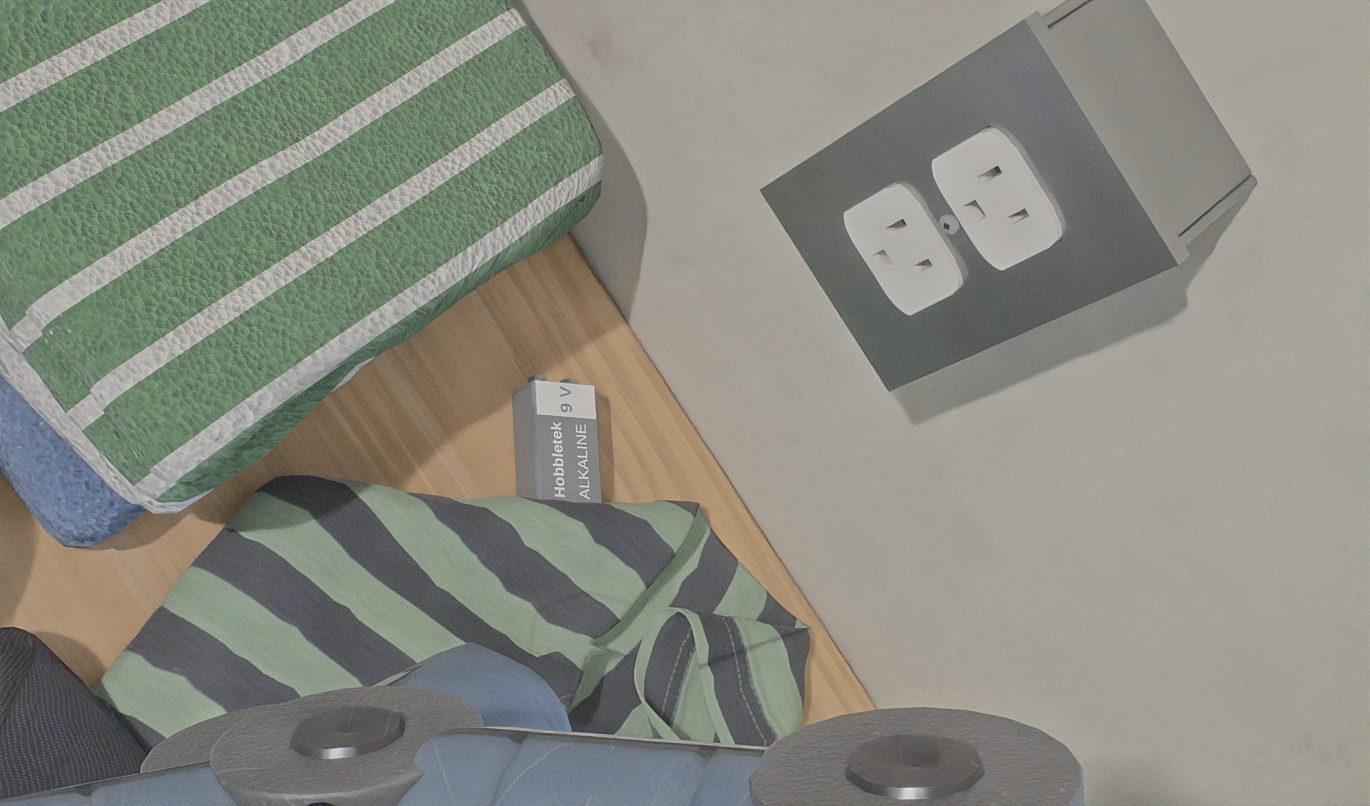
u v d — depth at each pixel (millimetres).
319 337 504
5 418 528
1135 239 451
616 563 631
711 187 620
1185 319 511
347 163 526
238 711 142
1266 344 496
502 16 568
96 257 479
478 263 540
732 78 588
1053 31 448
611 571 631
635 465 670
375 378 626
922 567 641
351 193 524
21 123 480
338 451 611
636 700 639
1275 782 574
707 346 664
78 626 552
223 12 520
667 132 622
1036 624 615
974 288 496
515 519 611
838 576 677
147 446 476
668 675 647
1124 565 573
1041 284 479
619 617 630
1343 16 436
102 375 474
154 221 490
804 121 575
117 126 494
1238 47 459
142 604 564
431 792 102
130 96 498
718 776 99
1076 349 544
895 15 529
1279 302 487
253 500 580
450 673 148
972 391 582
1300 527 519
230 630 556
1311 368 490
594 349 674
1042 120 453
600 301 682
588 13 620
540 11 637
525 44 570
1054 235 465
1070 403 556
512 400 648
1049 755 98
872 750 99
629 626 645
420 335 639
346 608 575
